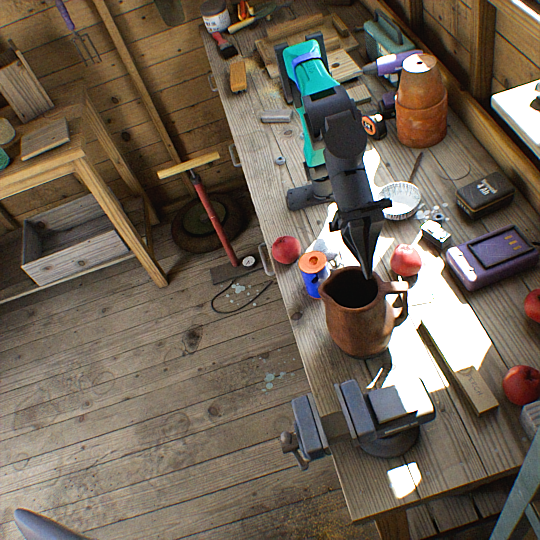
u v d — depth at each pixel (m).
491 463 0.876
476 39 1.204
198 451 1.956
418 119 1.306
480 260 1.067
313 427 0.871
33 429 2.191
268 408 1.994
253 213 2.656
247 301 2.324
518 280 1.073
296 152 1.490
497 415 0.922
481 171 1.276
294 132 1.547
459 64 1.446
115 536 1.835
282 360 2.101
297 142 1.515
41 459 2.094
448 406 0.953
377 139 1.431
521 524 0.675
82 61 2.169
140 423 2.086
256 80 1.766
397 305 1.107
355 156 0.713
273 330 2.199
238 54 1.900
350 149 0.715
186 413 2.063
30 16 1.988
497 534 0.795
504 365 0.973
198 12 2.127
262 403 2.010
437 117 1.309
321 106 0.795
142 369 2.244
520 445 0.882
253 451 1.904
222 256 2.529
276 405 1.991
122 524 1.856
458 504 1.478
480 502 1.466
